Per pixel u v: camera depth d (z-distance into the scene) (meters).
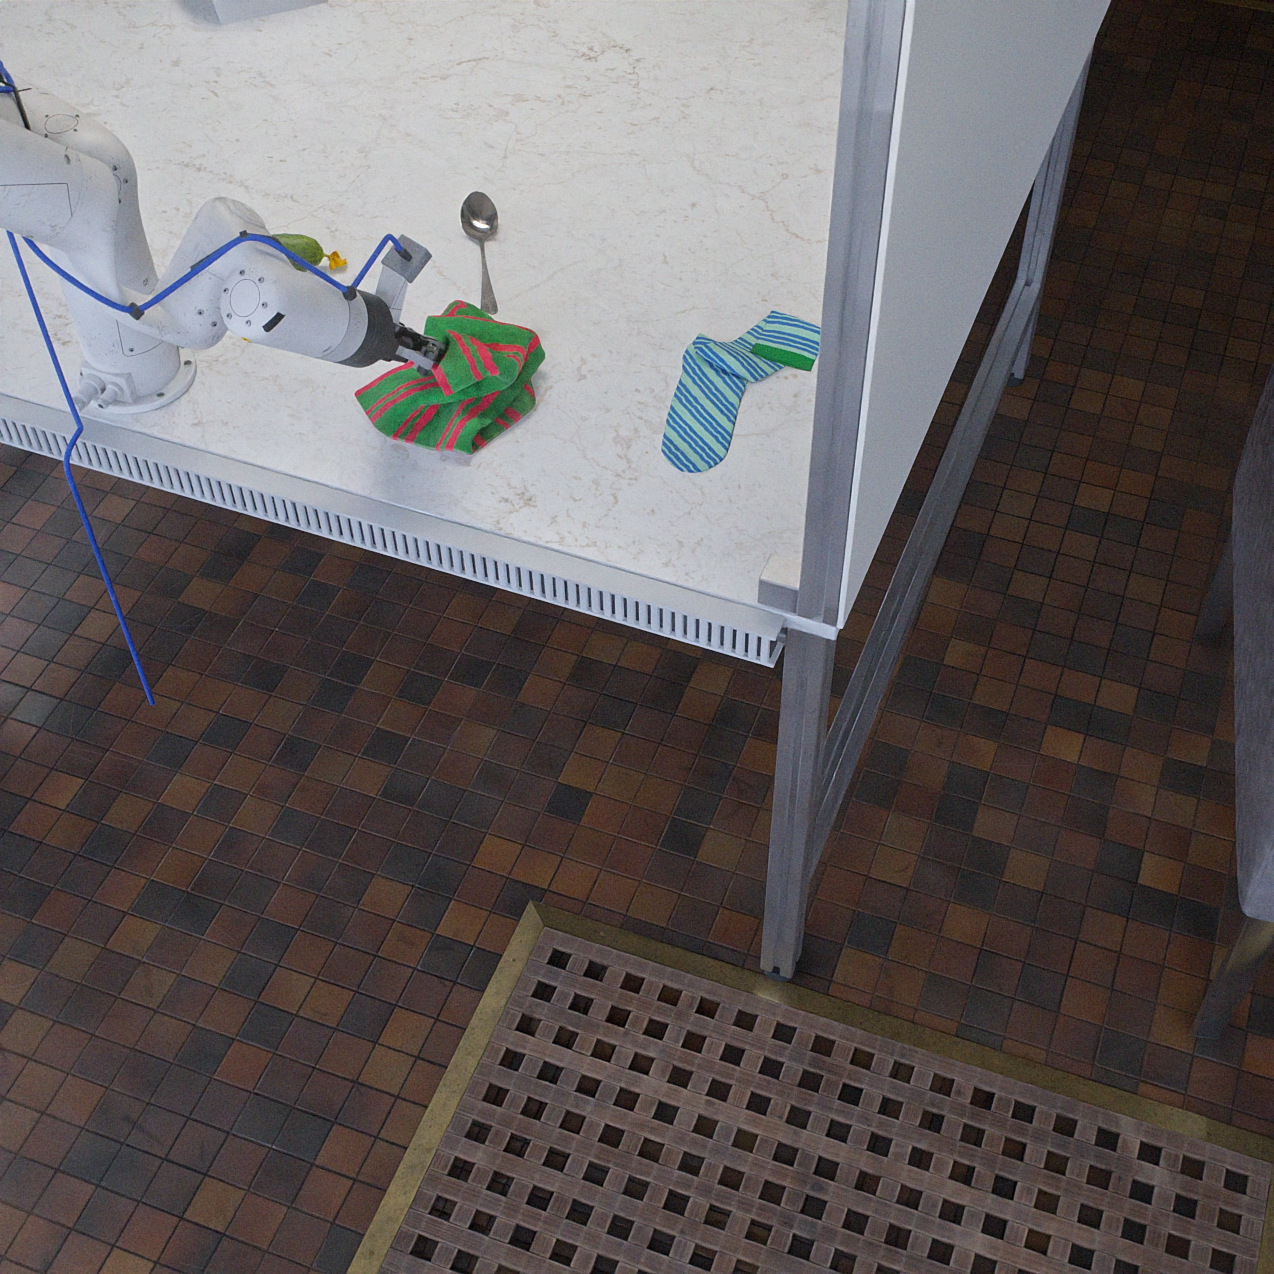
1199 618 2.546
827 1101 2.091
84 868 2.325
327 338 1.627
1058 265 3.148
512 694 2.513
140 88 2.257
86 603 2.633
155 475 1.831
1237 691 2.090
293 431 1.833
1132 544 2.697
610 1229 2.002
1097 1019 2.170
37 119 1.659
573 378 1.884
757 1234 1.997
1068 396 2.919
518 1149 2.065
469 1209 2.009
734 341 1.918
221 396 1.869
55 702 2.509
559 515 1.750
